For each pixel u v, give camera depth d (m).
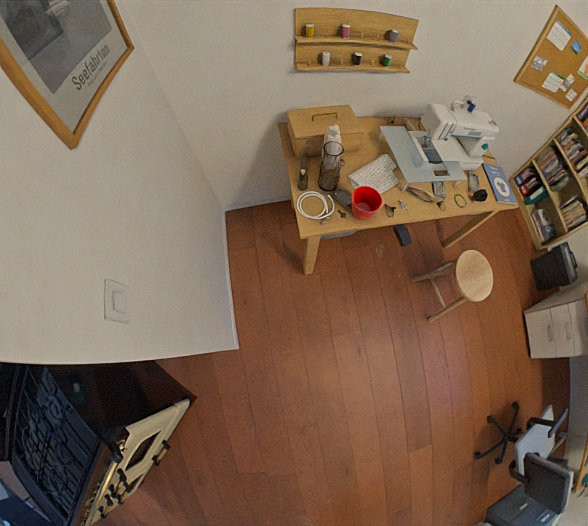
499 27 0.467
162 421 0.880
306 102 0.970
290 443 1.230
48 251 0.256
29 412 0.444
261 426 1.269
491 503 0.844
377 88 0.915
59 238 0.285
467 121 0.712
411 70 0.805
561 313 0.984
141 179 0.607
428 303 1.502
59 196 0.285
